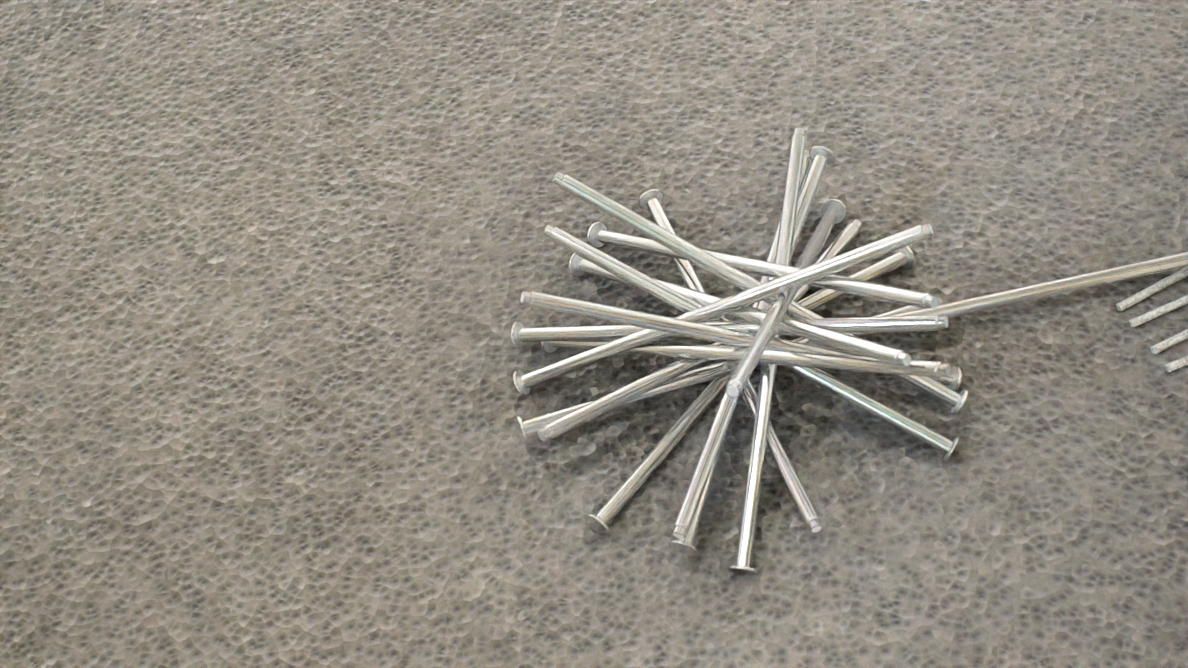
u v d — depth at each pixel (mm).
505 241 789
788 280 703
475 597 706
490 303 773
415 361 762
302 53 851
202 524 731
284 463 742
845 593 696
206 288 788
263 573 718
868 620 689
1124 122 796
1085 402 729
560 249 785
